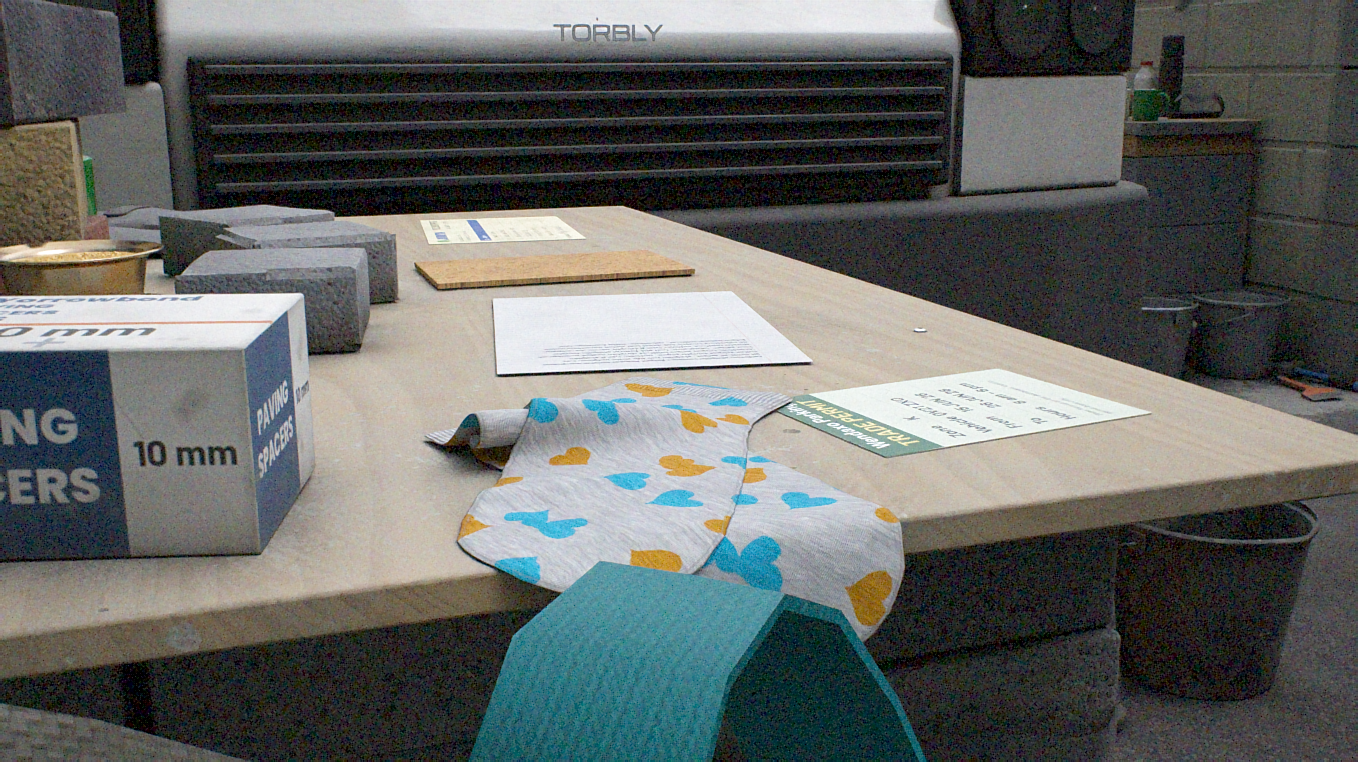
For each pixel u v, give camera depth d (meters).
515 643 0.249
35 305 0.475
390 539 0.444
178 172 1.612
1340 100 3.828
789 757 0.312
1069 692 0.640
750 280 0.993
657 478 0.489
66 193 0.681
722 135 1.792
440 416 0.603
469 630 0.531
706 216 1.804
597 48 1.740
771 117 1.802
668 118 1.754
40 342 0.418
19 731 0.240
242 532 0.427
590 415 0.526
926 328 0.802
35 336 0.426
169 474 0.421
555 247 1.191
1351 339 3.861
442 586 0.410
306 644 0.510
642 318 0.831
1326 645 2.108
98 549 0.425
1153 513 0.497
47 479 0.418
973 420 0.586
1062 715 0.641
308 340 0.733
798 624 0.282
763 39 1.815
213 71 1.559
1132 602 1.961
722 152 1.797
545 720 0.238
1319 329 3.971
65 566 0.421
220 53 1.592
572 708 0.238
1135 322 2.189
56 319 0.451
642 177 1.760
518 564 0.416
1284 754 1.775
